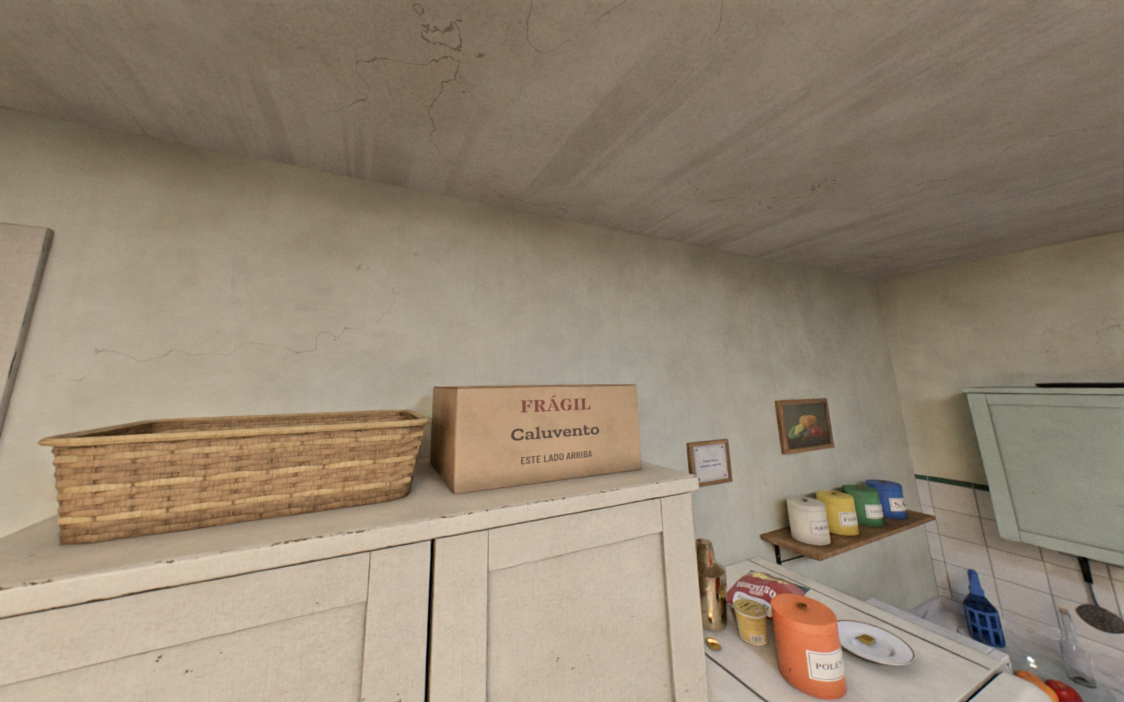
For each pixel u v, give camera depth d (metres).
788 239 1.435
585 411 0.718
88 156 0.755
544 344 1.115
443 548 0.498
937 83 0.684
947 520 1.738
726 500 1.304
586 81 0.670
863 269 1.841
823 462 1.570
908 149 0.880
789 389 1.565
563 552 0.567
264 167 0.886
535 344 1.102
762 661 0.784
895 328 1.966
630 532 0.622
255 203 0.864
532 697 0.518
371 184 0.985
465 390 0.631
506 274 1.104
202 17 0.545
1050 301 1.525
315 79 0.658
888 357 1.962
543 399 0.687
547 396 0.691
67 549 0.409
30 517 0.636
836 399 1.694
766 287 1.628
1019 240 1.476
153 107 0.719
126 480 0.436
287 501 0.503
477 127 0.786
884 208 1.184
